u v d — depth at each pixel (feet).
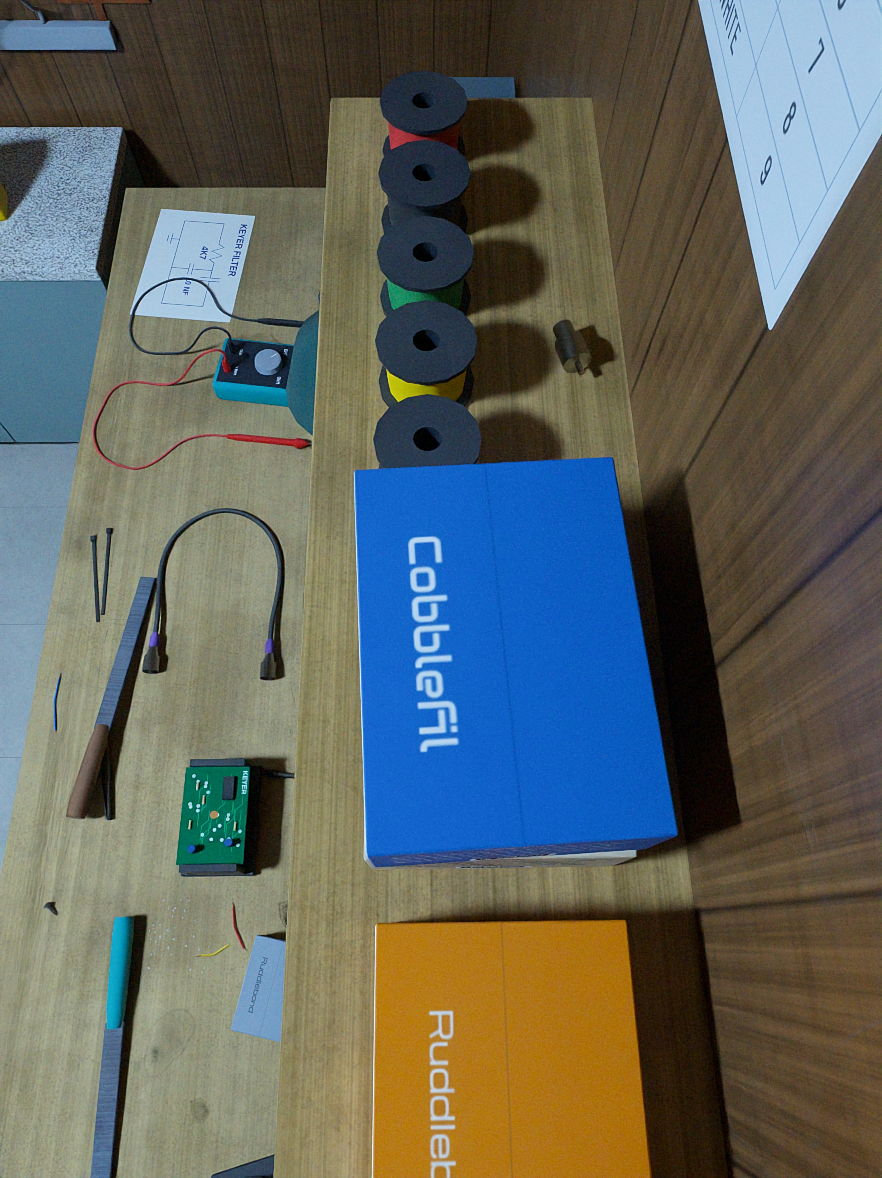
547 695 1.084
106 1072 2.654
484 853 1.062
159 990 2.778
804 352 0.903
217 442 3.625
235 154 5.519
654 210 1.479
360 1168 1.154
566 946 1.147
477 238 1.831
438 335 1.560
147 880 2.914
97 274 4.819
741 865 1.096
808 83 0.882
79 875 2.918
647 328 1.531
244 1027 2.649
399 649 1.107
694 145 1.260
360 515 1.185
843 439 0.821
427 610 1.129
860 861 0.796
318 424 1.636
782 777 0.968
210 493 3.525
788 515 0.946
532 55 3.201
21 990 2.774
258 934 2.848
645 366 1.547
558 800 1.031
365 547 1.166
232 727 3.130
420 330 1.564
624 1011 1.116
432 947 1.145
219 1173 2.559
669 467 1.402
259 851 2.956
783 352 0.956
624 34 1.684
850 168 0.797
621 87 1.713
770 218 0.981
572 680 1.092
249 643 3.263
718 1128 1.177
